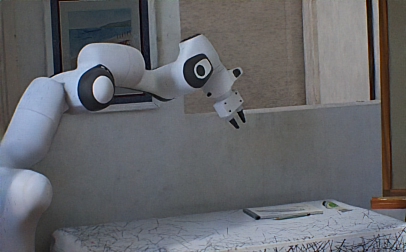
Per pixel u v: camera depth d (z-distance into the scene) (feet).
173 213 11.200
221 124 11.313
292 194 11.642
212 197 11.334
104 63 8.932
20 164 8.506
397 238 9.775
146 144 11.052
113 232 10.242
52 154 10.731
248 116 11.409
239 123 11.380
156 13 10.995
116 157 10.955
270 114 11.492
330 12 14.116
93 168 10.882
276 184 11.570
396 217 12.096
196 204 11.279
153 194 11.113
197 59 9.719
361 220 10.228
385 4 10.879
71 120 10.773
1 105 10.464
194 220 10.674
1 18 10.391
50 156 10.725
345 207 10.976
